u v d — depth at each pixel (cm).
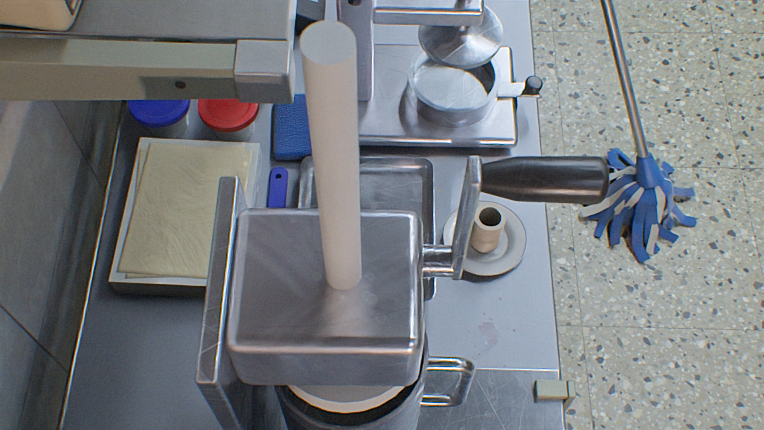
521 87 114.1
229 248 54.0
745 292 187.7
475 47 102.4
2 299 86.1
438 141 111.0
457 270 57.1
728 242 193.3
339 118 36.7
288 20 61.4
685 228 194.7
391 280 53.2
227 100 109.9
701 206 197.4
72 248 104.7
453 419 96.0
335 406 59.8
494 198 110.2
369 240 54.5
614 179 200.3
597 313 184.6
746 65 216.4
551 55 216.8
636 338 182.2
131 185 105.9
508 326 102.1
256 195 108.6
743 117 209.1
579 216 195.5
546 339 101.5
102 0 61.7
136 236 102.6
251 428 64.2
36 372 94.9
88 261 110.4
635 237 190.0
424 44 102.8
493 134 111.2
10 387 88.6
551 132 206.0
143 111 108.8
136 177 106.4
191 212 104.3
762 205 197.9
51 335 98.9
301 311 52.1
